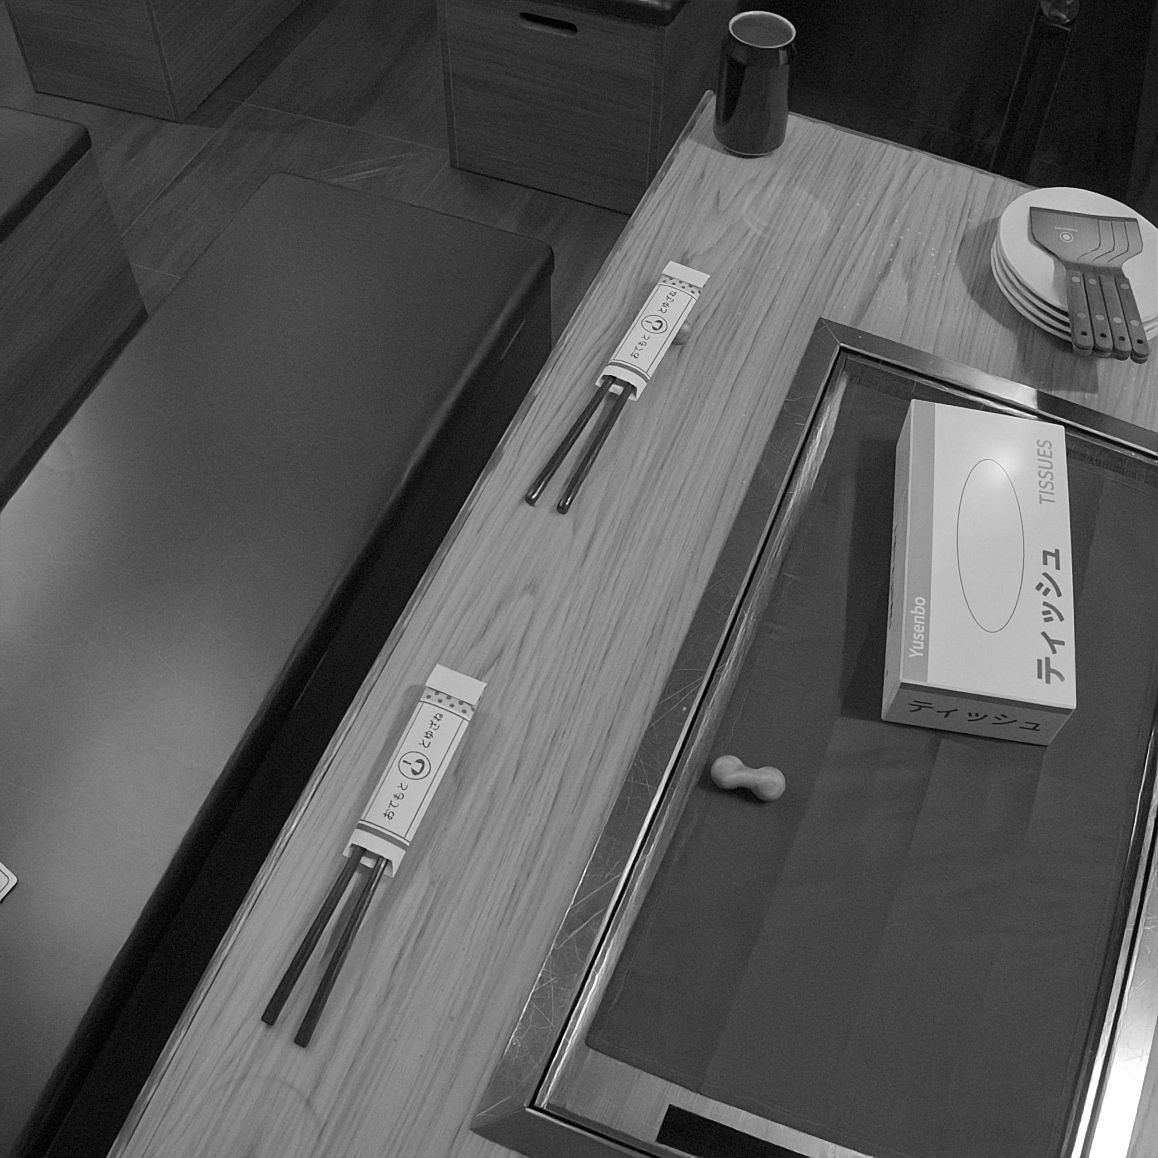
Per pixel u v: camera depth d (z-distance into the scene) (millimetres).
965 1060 687
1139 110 2272
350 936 699
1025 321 982
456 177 2117
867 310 983
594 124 1932
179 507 1210
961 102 2265
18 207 1486
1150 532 887
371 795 761
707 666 807
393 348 1323
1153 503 901
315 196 1459
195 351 1322
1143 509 898
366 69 2295
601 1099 678
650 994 710
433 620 828
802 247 1022
